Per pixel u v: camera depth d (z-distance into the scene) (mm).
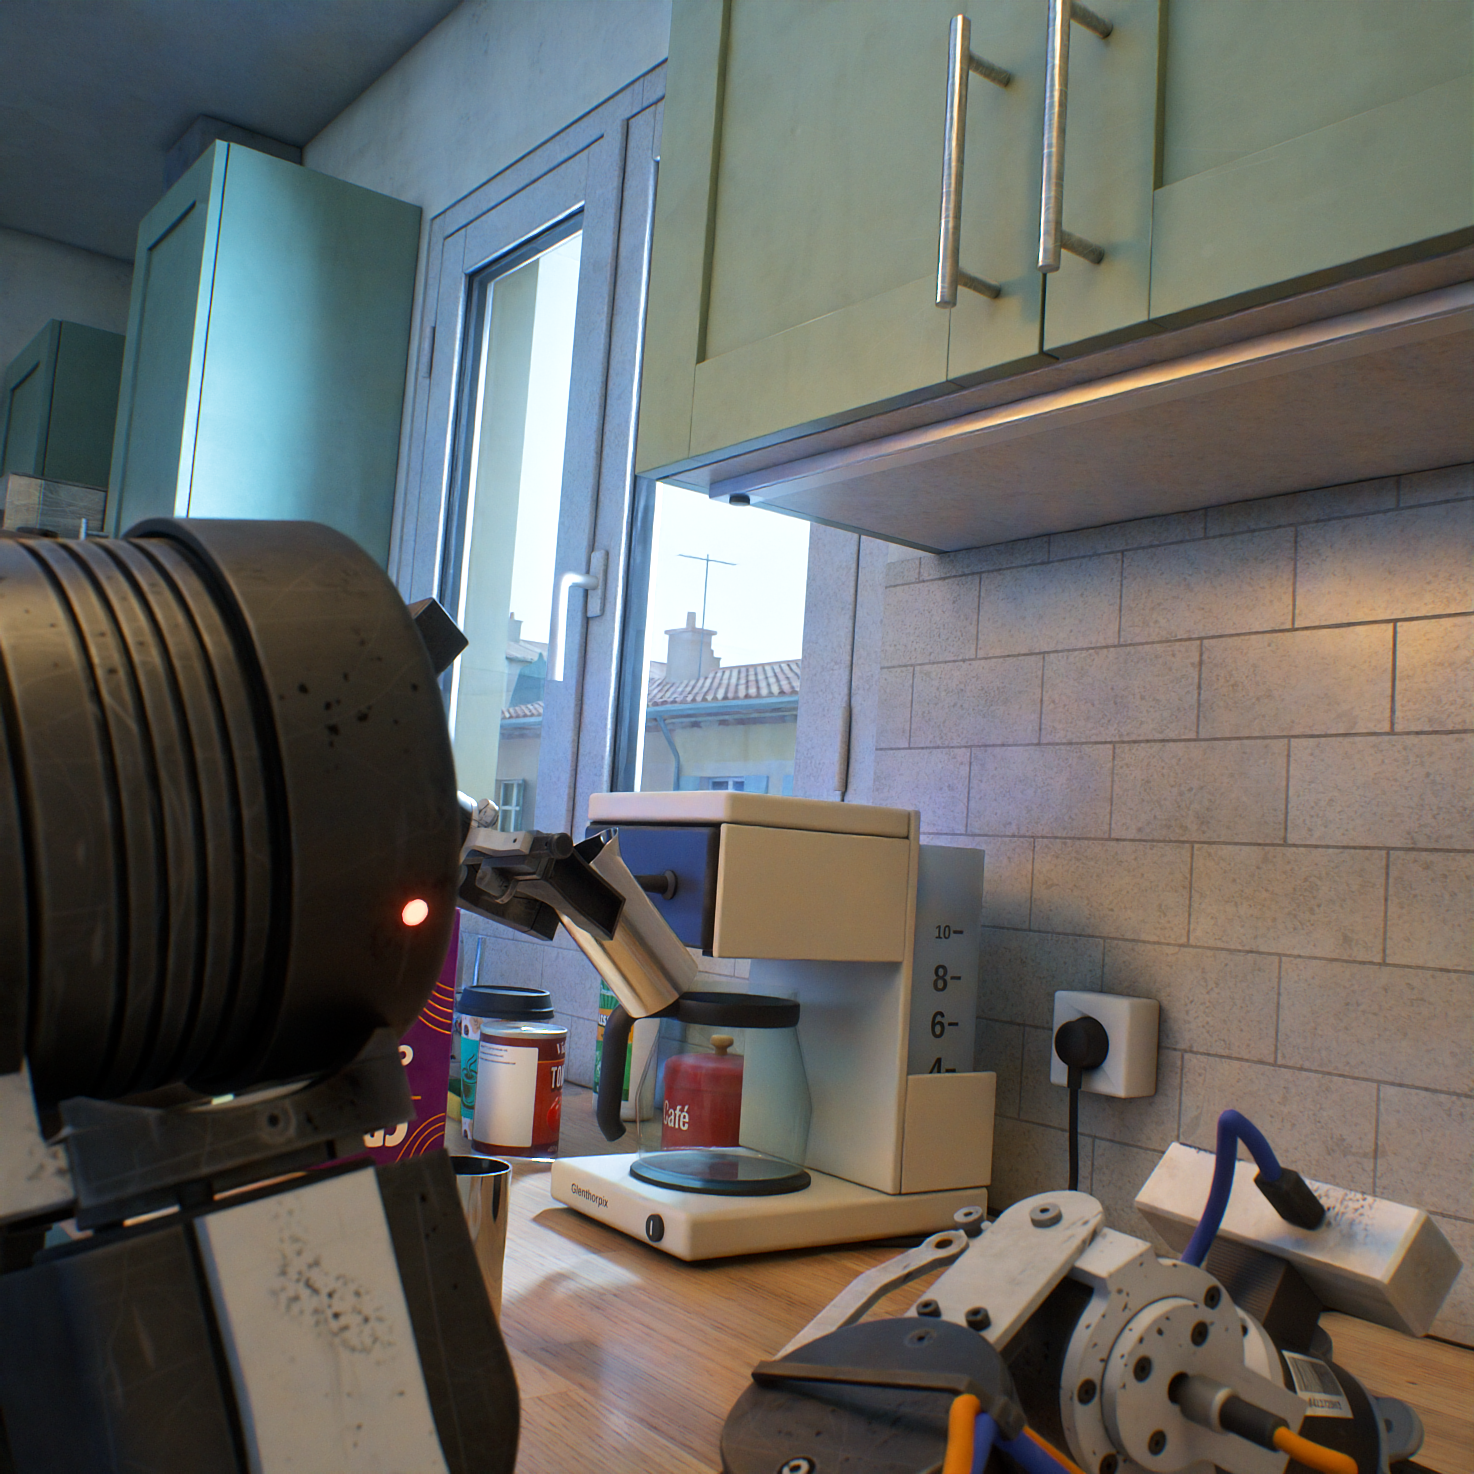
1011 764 1208
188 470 2086
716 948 957
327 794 231
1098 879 1125
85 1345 205
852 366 921
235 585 237
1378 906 944
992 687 1233
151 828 217
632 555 1756
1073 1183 1048
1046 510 1128
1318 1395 381
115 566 236
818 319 953
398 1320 227
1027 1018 1166
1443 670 926
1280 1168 387
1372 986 942
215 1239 214
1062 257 790
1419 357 757
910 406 904
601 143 1892
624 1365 753
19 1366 227
